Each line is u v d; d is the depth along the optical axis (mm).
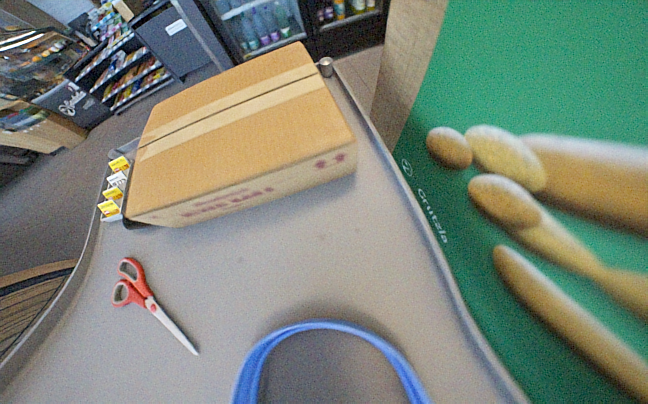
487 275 165
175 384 141
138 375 152
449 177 216
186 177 181
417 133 266
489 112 131
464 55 138
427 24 167
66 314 206
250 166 169
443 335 119
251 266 200
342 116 179
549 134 85
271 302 173
